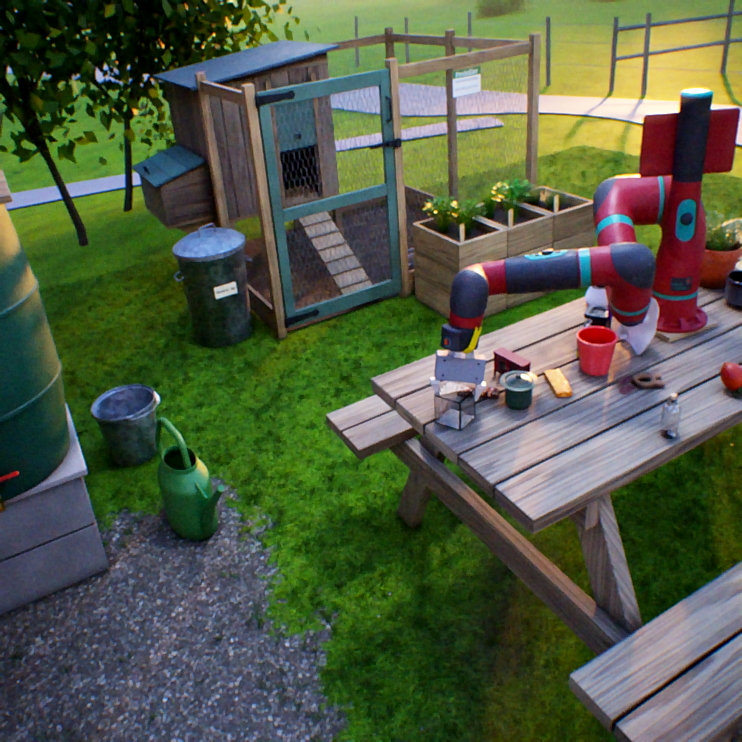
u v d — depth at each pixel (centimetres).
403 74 392.6
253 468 306.0
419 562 249.1
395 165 408.1
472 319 171.9
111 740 201.5
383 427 239.4
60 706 212.8
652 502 263.6
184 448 260.1
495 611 227.5
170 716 206.3
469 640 218.9
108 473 313.2
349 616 231.5
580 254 175.9
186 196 457.6
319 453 310.0
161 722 204.9
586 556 171.6
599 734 189.1
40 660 228.4
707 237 234.9
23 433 224.0
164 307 468.1
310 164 525.8
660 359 199.2
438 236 397.5
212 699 209.8
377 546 257.9
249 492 292.0
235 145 449.9
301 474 299.0
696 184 195.6
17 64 479.8
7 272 212.4
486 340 218.6
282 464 306.4
